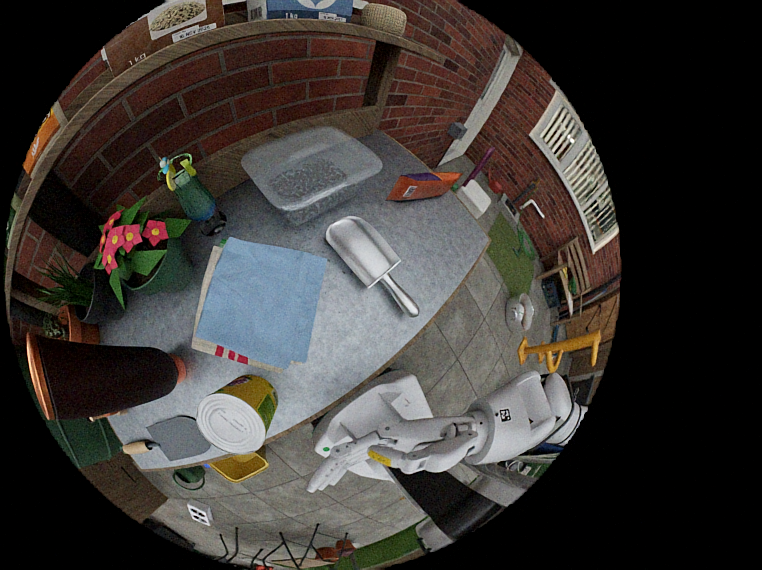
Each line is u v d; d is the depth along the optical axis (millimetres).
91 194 215
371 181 361
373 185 357
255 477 716
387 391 687
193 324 259
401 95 535
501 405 85
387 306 281
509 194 1533
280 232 313
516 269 1289
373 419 669
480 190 904
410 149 1027
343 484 717
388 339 264
